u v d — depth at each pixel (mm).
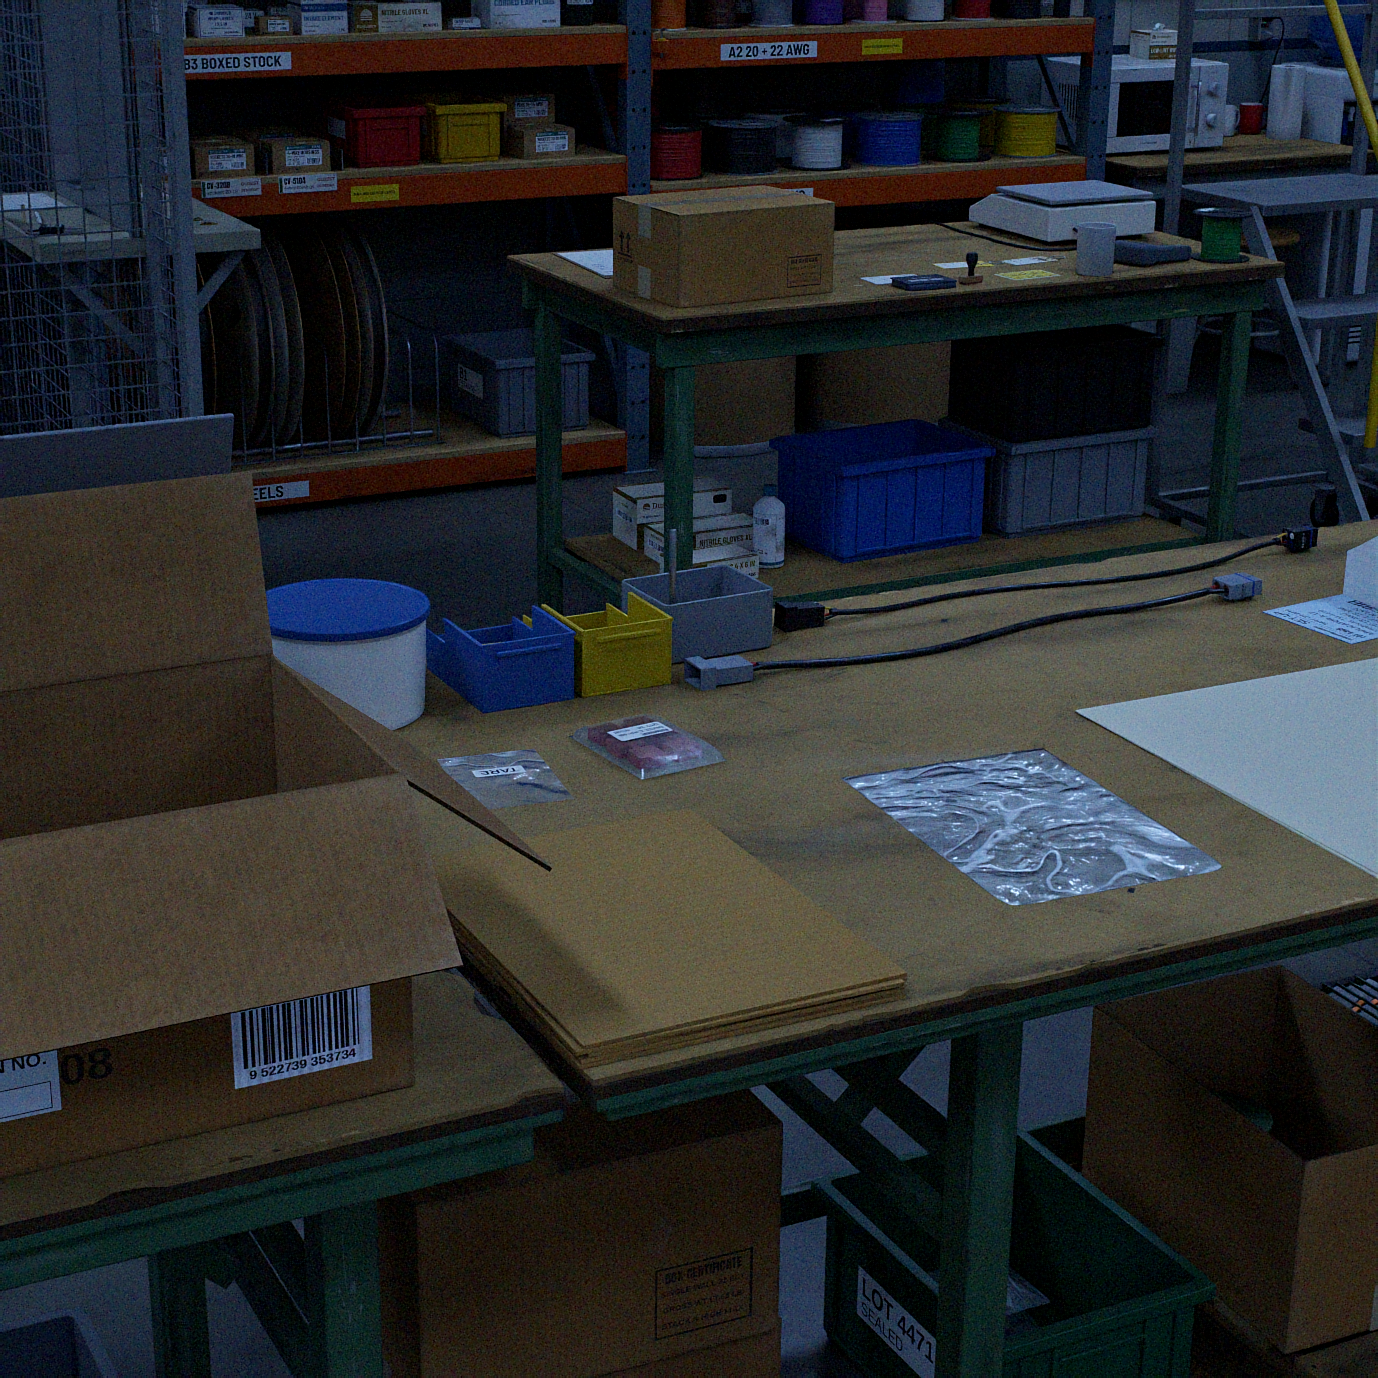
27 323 6146
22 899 1636
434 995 1996
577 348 7000
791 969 2002
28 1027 1599
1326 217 8253
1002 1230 2406
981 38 7133
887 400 7437
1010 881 2219
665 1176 2539
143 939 1651
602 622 2825
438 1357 2489
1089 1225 3006
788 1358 3044
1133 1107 3072
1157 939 2109
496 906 2110
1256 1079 3285
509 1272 2494
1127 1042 3064
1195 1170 2969
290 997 1666
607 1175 2508
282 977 1671
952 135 7295
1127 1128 3092
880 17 7037
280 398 6575
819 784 2433
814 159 7092
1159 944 2098
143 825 1687
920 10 7081
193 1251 2345
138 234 4756
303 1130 1792
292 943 1684
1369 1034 3091
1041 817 2360
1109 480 5642
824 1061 1981
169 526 1975
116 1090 1742
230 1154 1759
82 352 5690
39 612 1933
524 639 2607
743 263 4873
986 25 7128
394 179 6461
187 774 2017
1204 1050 3229
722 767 2473
